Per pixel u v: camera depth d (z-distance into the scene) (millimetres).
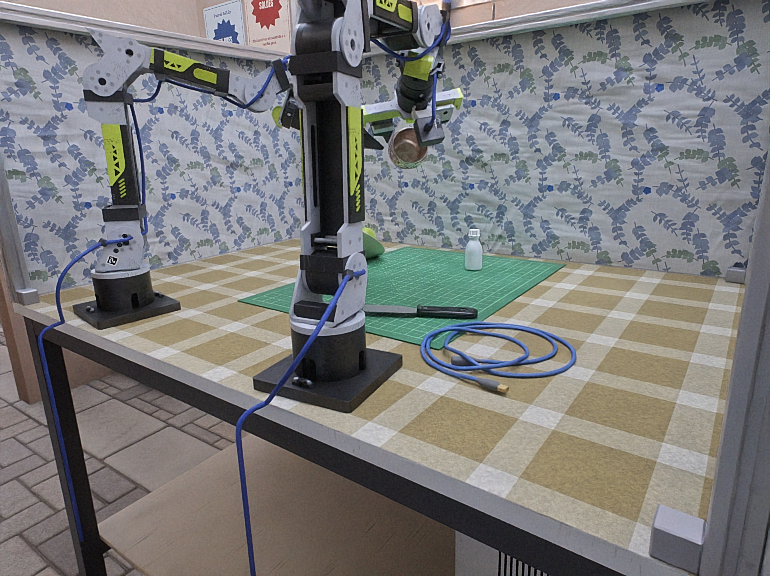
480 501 440
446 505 478
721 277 1044
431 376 646
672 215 1069
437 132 841
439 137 841
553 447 491
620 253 1146
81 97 1083
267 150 1503
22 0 2098
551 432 516
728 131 983
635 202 1104
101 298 894
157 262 1270
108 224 874
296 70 565
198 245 1358
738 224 1007
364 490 1312
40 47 1014
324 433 545
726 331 767
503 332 786
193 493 1324
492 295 965
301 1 567
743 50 944
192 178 1317
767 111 943
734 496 326
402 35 748
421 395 598
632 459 471
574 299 937
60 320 909
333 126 615
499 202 1288
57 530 1544
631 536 382
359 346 615
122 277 885
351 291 611
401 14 666
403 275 1130
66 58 1052
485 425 532
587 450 486
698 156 1019
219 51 1299
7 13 943
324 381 604
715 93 981
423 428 529
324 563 1091
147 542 1167
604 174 1128
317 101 607
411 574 1057
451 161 1341
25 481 1777
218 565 1096
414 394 601
